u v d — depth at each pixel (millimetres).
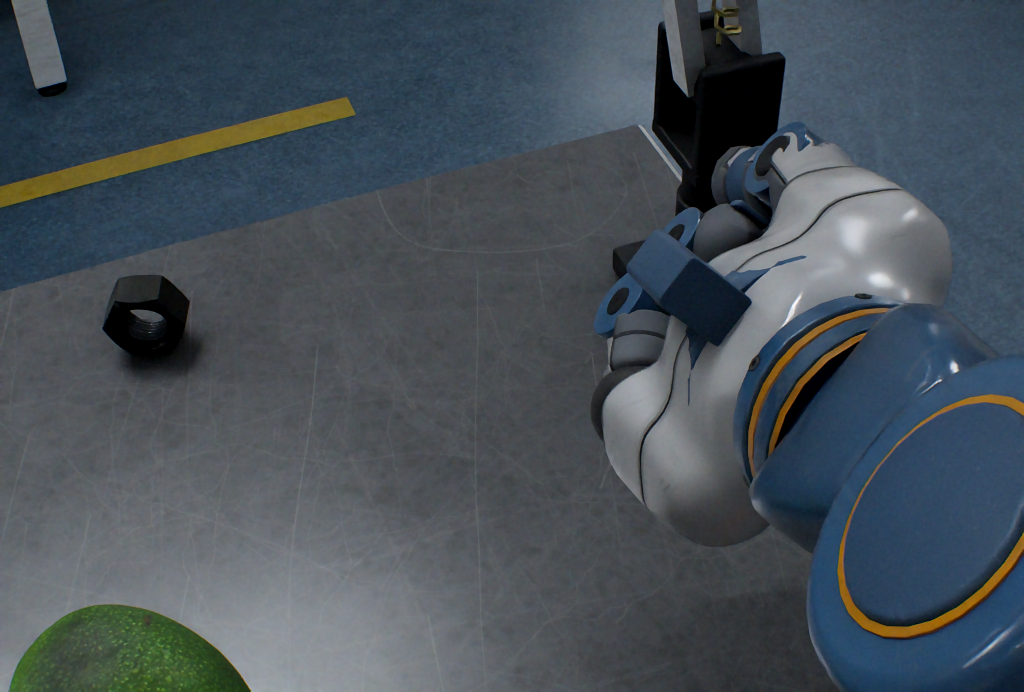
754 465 315
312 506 494
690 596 464
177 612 462
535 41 2211
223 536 485
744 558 475
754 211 402
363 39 2226
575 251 586
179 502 495
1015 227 1881
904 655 218
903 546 229
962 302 1779
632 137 640
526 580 470
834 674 232
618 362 393
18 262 1865
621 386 376
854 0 2292
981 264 1829
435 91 2120
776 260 348
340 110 2089
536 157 631
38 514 492
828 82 2124
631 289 414
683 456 354
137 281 534
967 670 207
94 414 526
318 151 2021
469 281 574
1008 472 219
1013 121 2053
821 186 361
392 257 585
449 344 549
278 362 544
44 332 557
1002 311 1766
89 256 1870
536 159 630
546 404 526
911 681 214
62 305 569
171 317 532
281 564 476
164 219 1921
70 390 535
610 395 377
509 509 492
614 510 490
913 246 343
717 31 491
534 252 586
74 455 511
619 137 640
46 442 516
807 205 358
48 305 569
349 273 579
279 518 490
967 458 228
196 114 2093
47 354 549
